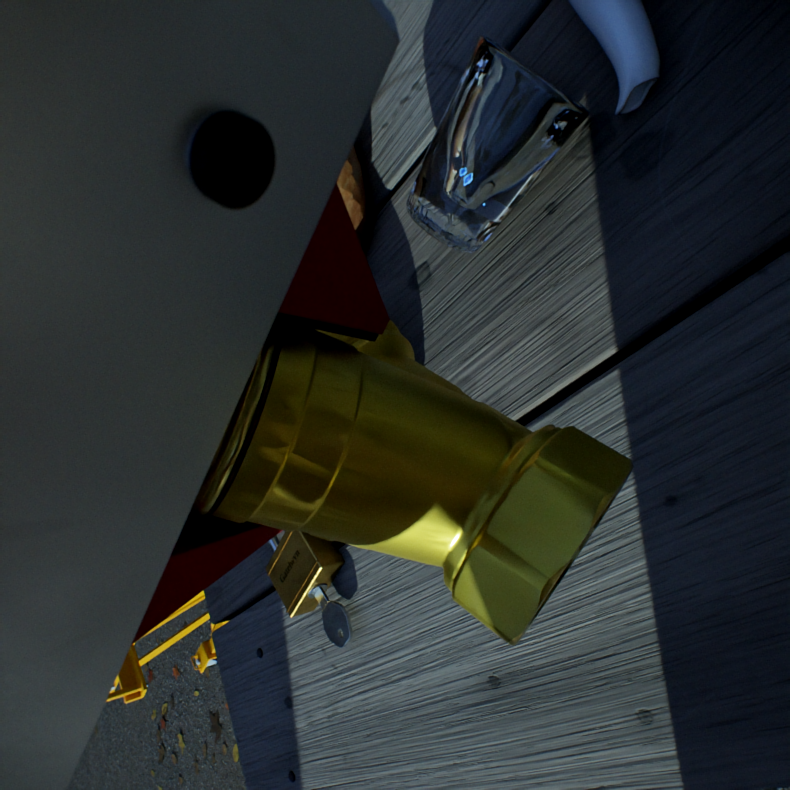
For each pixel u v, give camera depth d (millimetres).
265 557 381
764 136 175
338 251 82
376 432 92
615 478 100
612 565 209
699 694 187
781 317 172
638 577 202
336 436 88
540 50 233
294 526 96
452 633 264
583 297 218
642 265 202
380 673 299
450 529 101
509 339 243
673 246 194
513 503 98
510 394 242
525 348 237
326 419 87
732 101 182
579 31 220
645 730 200
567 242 223
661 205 197
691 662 189
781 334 172
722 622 182
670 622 194
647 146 201
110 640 56
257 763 387
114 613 54
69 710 57
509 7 244
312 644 342
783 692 170
